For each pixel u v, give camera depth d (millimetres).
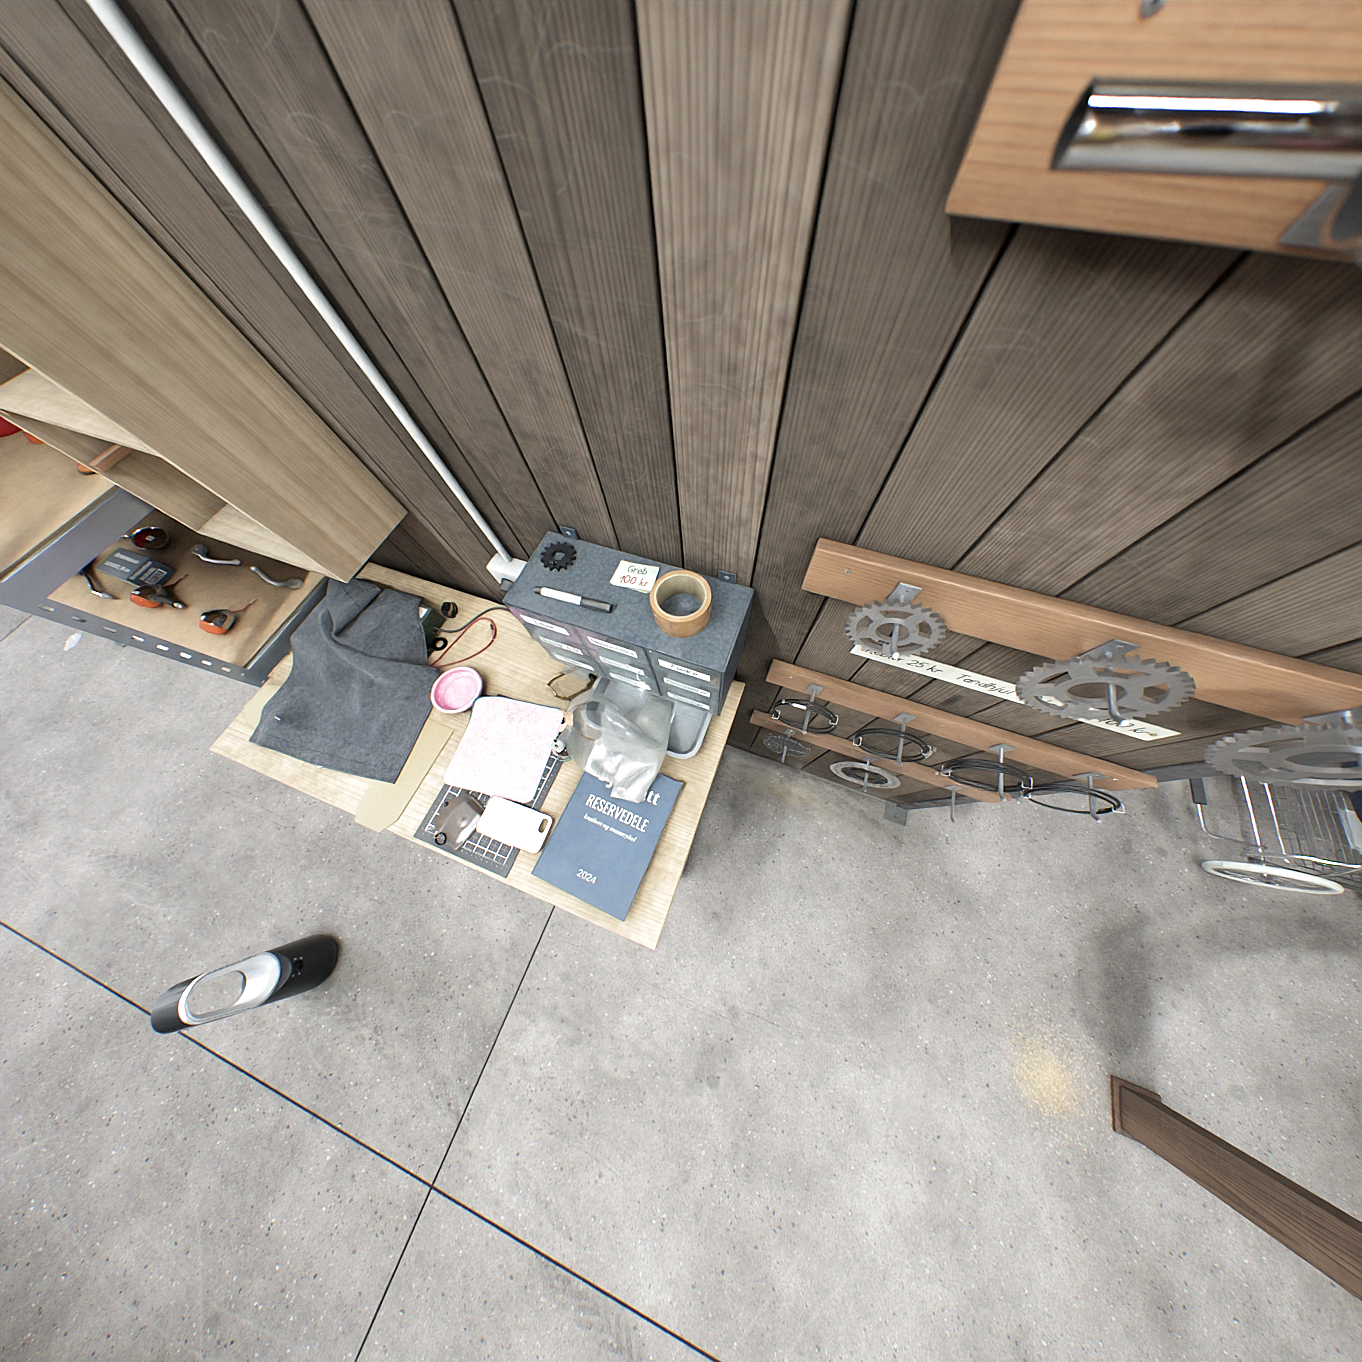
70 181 398
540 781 894
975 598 475
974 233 243
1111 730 657
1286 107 134
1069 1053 1362
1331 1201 1210
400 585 1128
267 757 934
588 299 351
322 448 662
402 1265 1200
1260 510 317
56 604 706
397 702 955
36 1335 1160
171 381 494
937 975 1458
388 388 520
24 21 314
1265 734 437
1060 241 234
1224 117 137
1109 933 1498
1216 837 1469
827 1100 1327
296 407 615
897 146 225
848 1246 1195
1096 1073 1340
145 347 469
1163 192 197
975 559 453
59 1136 1334
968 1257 1181
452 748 933
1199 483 316
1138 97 138
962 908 1541
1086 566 413
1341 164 141
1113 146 146
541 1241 1213
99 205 416
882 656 694
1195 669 455
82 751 1879
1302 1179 1230
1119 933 1497
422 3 239
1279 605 380
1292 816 1647
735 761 1791
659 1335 1135
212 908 1599
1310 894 1534
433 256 366
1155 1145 1182
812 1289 1163
